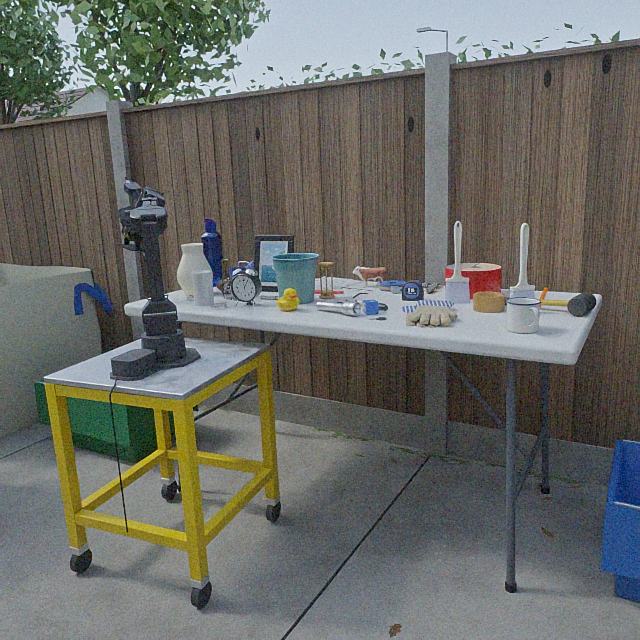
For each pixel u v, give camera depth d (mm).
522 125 2031
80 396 1605
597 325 2052
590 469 2165
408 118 2227
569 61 1920
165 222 1619
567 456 2197
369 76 2251
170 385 1532
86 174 3174
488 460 2359
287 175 2547
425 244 2270
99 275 3300
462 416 2383
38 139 3306
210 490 2232
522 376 2225
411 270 2356
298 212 2559
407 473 2300
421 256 2321
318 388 2712
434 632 1494
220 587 1693
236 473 2355
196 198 2828
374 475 2295
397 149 2273
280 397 2827
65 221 3343
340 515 2031
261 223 2670
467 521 1966
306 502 2122
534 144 2027
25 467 2479
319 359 2673
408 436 2520
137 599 1657
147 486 2281
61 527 2027
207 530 1619
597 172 1949
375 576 1713
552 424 2207
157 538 1614
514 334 1497
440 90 2115
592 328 2063
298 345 2716
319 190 2483
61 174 3276
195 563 1577
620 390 2061
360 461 2413
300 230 2574
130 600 1655
